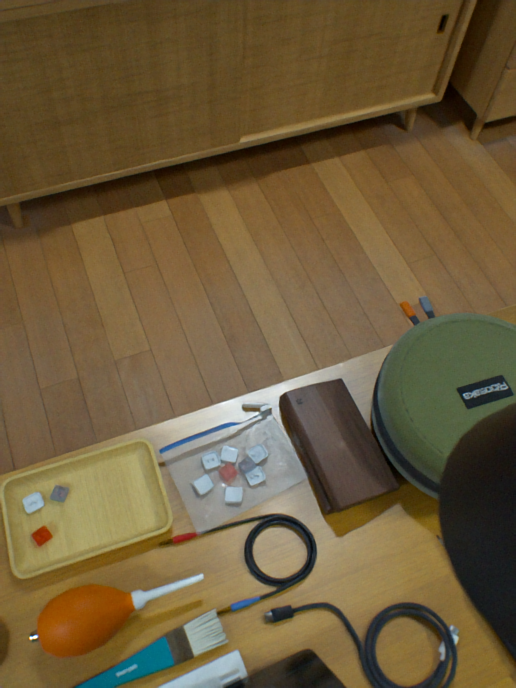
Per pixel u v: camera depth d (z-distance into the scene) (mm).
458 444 349
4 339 1540
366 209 1815
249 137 1735
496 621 302
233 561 600
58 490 624
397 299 1654
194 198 1808
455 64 1924
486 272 1714
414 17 1617
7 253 1677
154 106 1521
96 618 523
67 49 1324
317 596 587
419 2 1584
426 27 1658
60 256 1679
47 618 523
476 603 308
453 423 606
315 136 1966
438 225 1795
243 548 607
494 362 644
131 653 556
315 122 1779
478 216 1820
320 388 669
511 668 563
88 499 621
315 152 1928
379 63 1699
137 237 1725
